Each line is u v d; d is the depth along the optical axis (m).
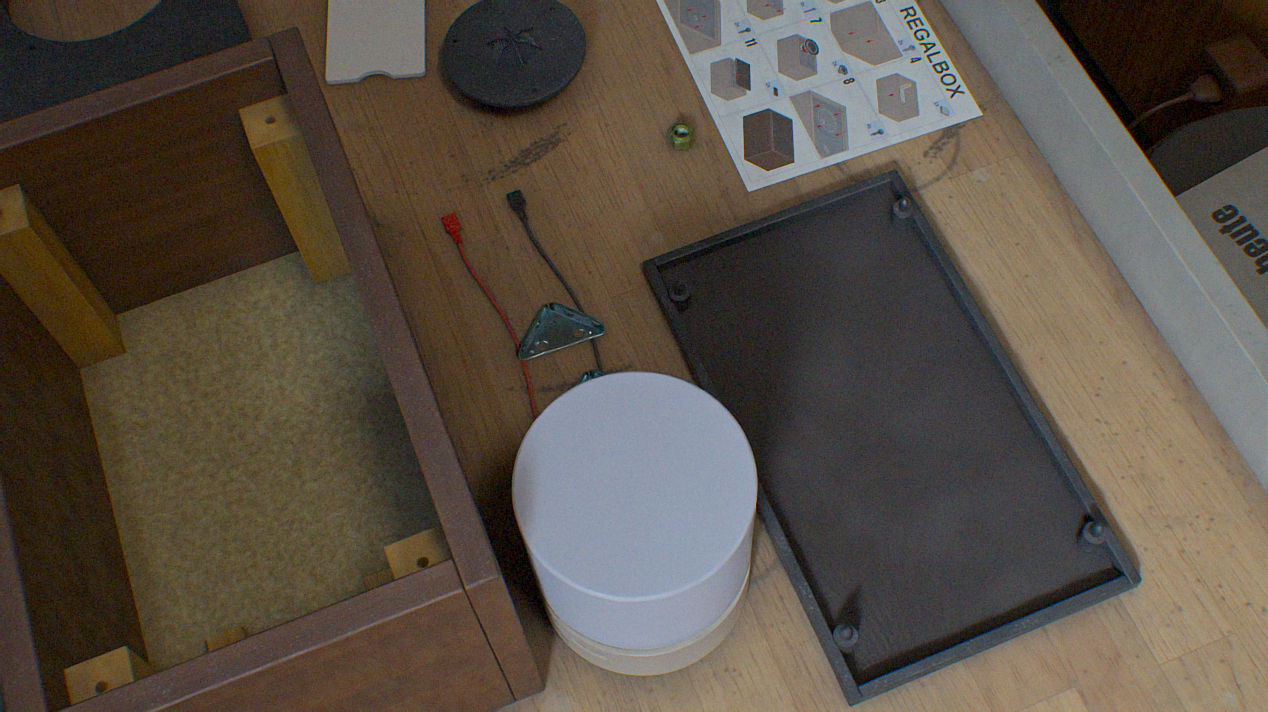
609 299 0.806
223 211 0.765
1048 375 0.770
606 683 0.704
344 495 0.745
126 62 0.883
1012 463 0.746
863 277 0.803
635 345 0.791
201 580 0.727
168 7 0.903
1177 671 0.693
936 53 0.875
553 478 0.619
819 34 0.887
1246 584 0.711
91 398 0.779
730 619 0.691
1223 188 1.137
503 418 0.774
